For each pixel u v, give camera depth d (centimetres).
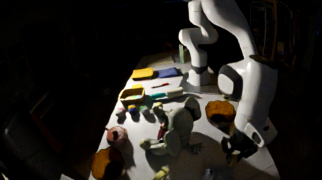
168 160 37.5
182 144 39.3
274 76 14.8
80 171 89.8
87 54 259.9
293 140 71.6
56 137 104.4
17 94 58.3
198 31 60.1
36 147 33.2
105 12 406.1
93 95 252.9
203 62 69.1
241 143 22.9
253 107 18.9
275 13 128.5
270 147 85.1
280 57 176.7
